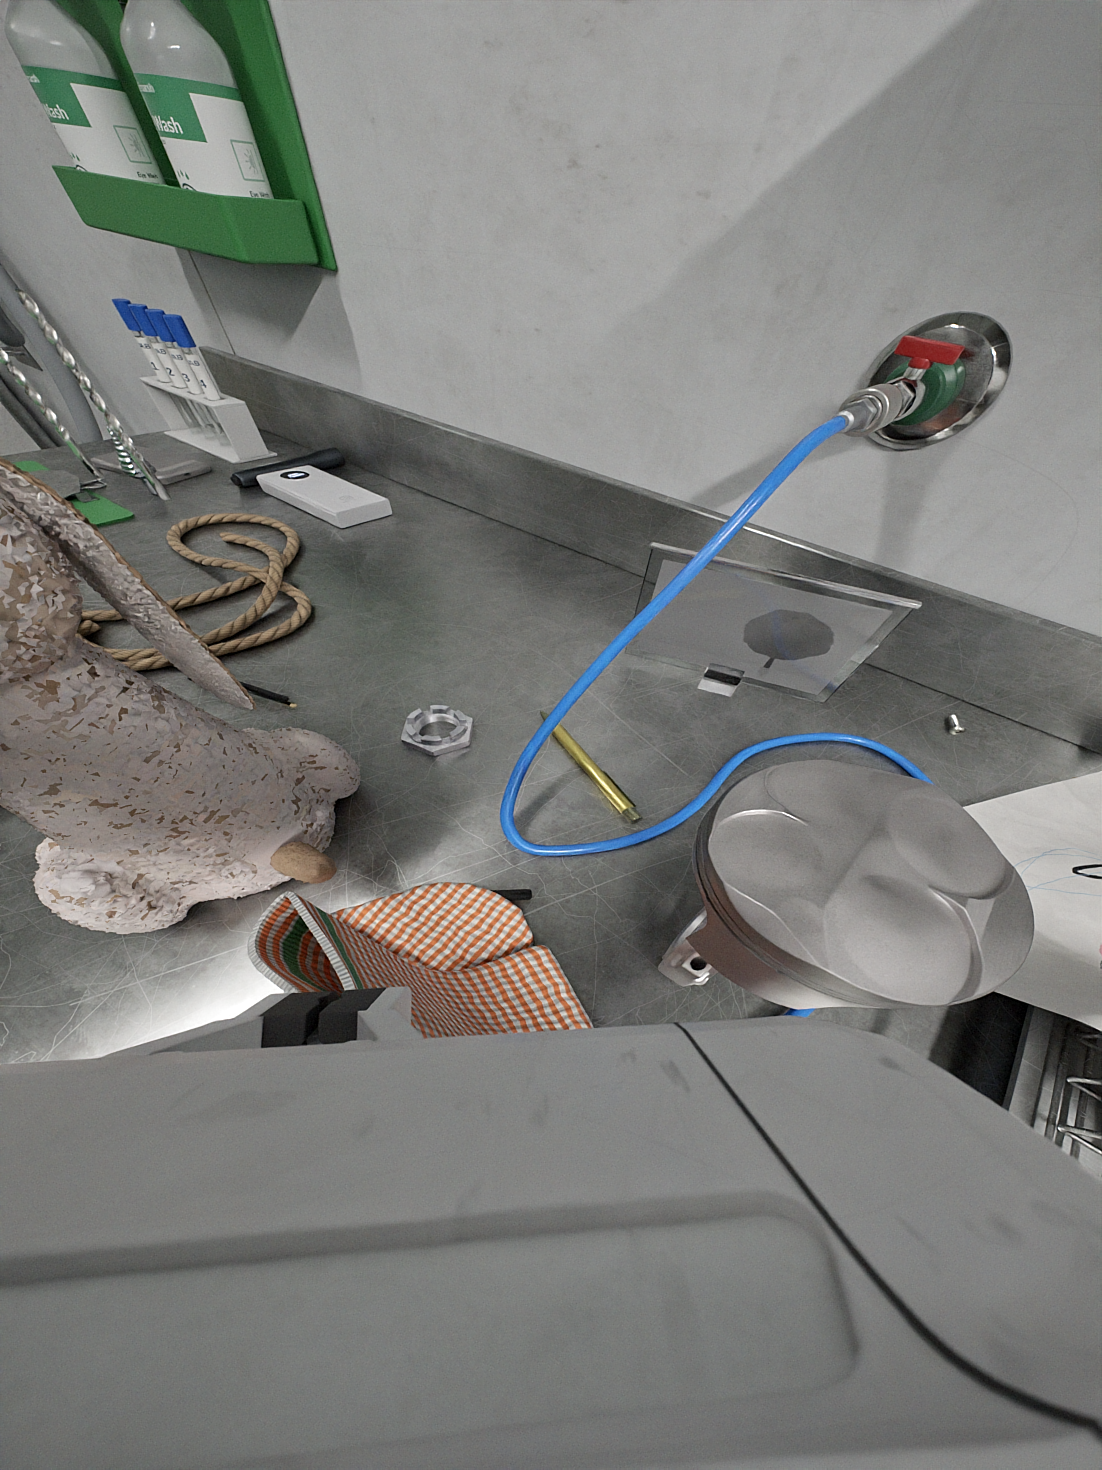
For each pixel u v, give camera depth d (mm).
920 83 239
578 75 299
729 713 406
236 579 473
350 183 419
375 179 405
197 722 223
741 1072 65
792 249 305
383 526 566
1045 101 225
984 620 383
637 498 470
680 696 415
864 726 410
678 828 328
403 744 355
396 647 426
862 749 392
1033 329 276
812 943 118
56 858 228
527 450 511
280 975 142
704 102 280
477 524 589
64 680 176
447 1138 54
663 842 320
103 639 402
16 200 674
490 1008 225
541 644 446
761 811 147
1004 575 370
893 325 305
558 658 435
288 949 170
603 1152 51
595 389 434
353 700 380
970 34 223
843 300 309
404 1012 118
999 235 259
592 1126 55
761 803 149
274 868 245
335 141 401
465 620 460
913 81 240
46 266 751
